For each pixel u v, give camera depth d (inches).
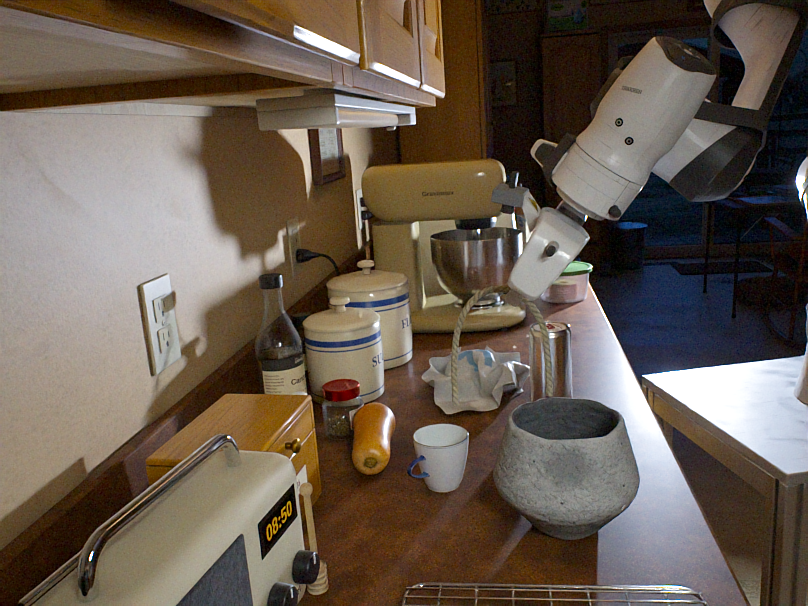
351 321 43.78
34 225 26.14
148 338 33.82
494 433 39.22
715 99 246.41
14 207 25.12
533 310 33.26
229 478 22.75
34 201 26.18
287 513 23.68
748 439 39.17
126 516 18.26
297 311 54.61
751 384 46.89
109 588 17.46
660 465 34.37
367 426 36.55
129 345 32.29
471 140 107.74
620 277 238.40
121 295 31.77
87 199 29.45
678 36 244.82
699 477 105.07
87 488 27.61
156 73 20.83
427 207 58.62
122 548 19.18
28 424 25.47
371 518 31.46
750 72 32.18
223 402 32.60
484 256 57.43
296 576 23.98
